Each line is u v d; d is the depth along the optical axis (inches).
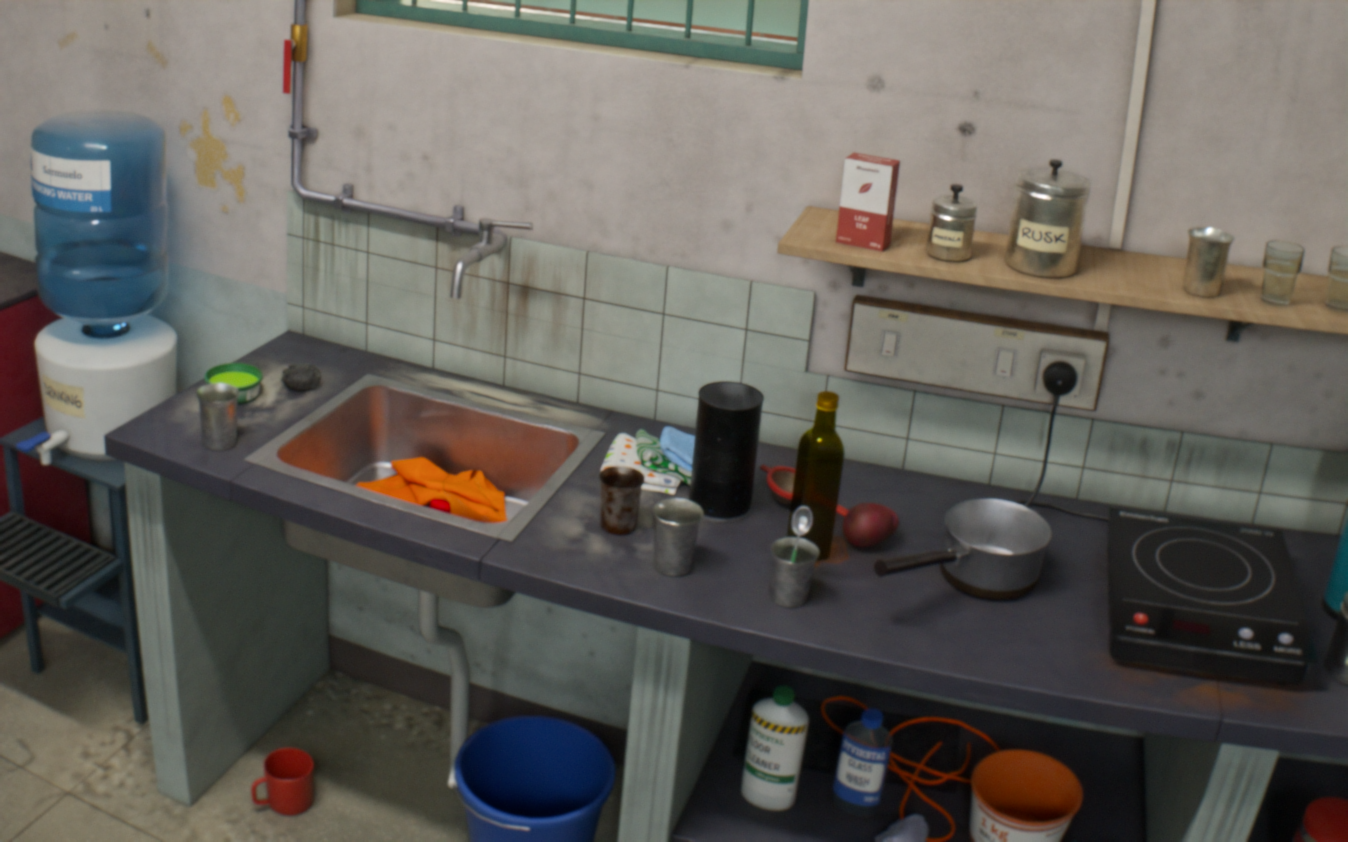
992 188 75.39
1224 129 70.14
